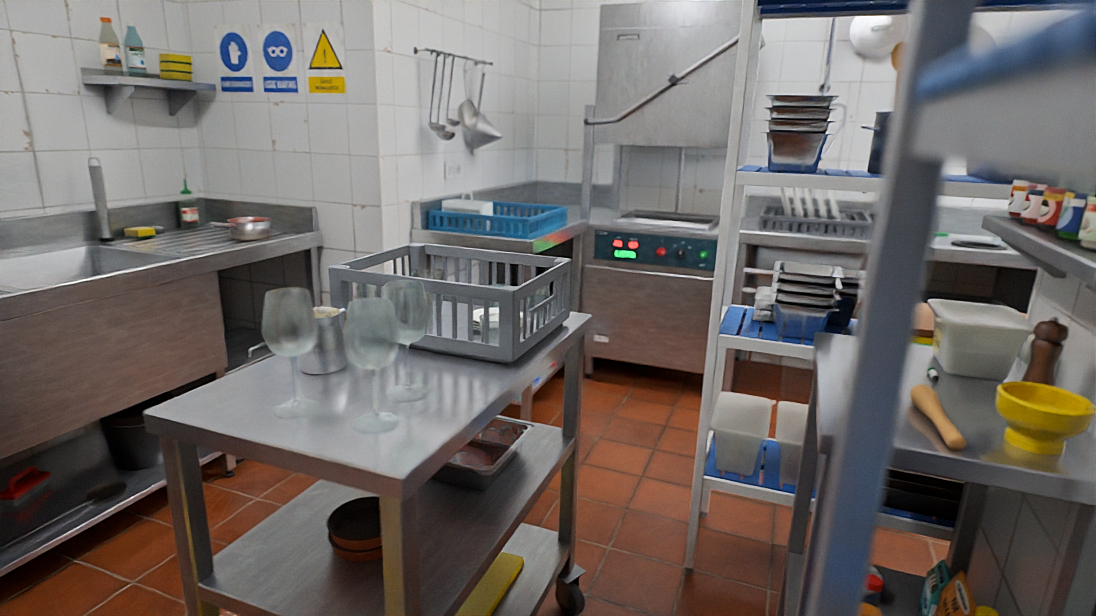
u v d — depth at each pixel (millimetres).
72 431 2556
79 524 1951
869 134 3384
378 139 2559
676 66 2967
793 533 1715
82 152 2459
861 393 433
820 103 1584
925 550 2168
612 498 2420
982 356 1313
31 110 2279
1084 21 145
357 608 1071
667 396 3356
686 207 3828
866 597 1505
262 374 1191
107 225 2460
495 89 3471
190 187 2917
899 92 392
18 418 1731
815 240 2960
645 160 3848
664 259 3199
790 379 3635
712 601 1906
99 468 2261
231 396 1094
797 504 1691
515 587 1599
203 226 2880
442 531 1280
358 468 887
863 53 3265
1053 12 2986
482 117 3204
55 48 2326
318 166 2706
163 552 2050
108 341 1938
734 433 1873
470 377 1205
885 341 419
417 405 1080
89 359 1891
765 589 1962
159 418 1019
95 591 1875
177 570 1971
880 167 1667
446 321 1499
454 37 3009
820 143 1607
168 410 1035
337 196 2709
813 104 1590
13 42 2202
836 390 1244
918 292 405
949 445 1020
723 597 1923
